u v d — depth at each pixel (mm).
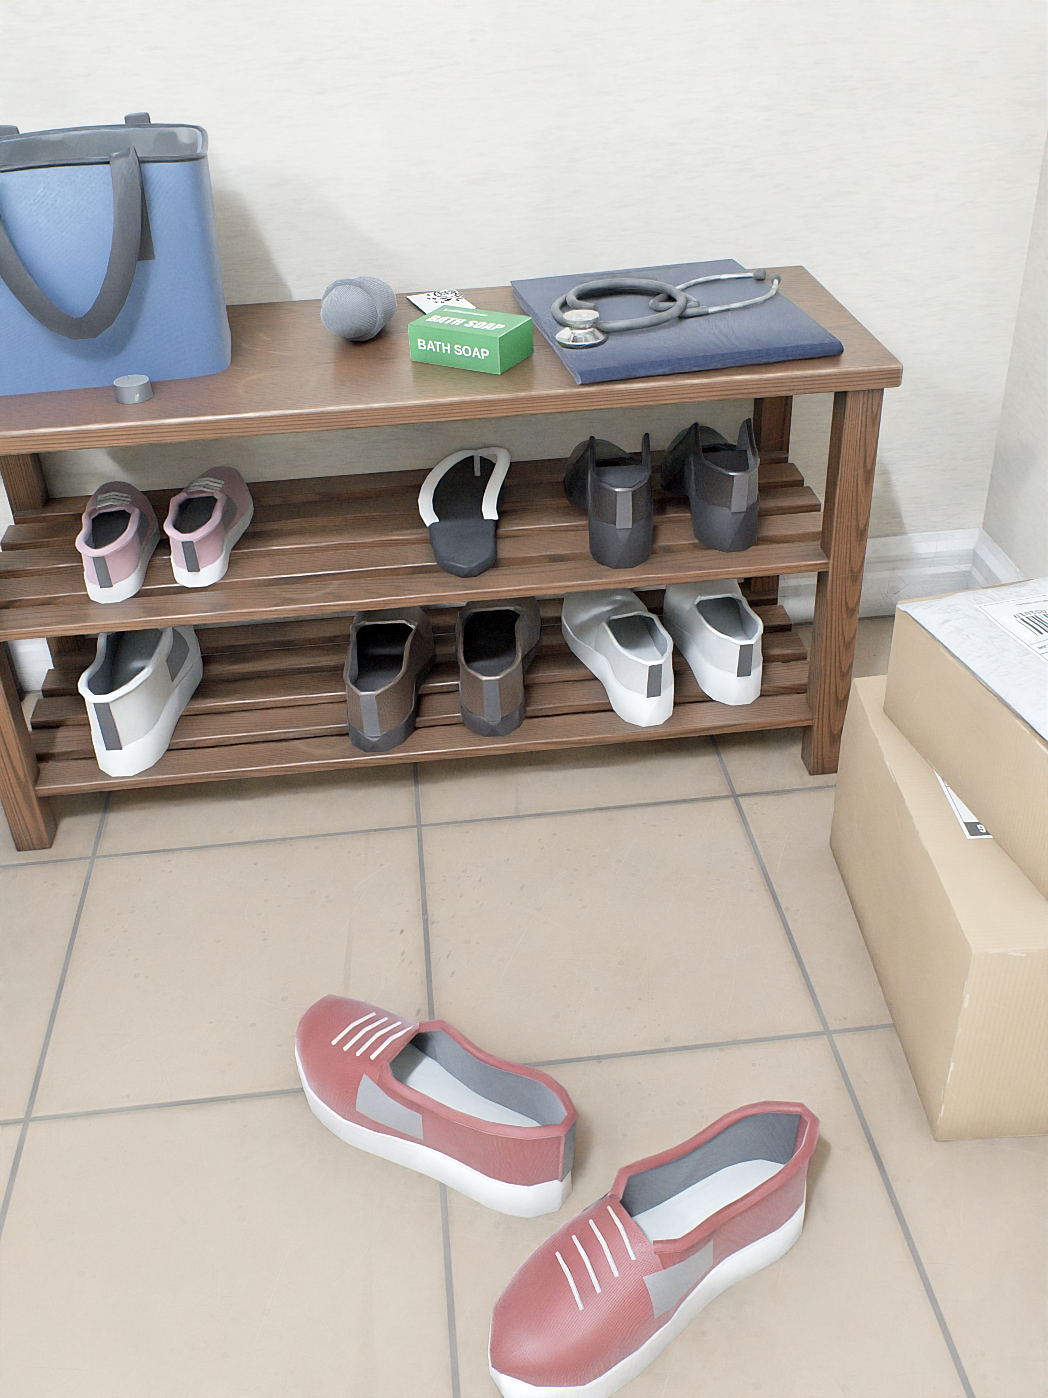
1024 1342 895
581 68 1329
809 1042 1119
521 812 1393
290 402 1152
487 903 1278
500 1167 969
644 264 1441
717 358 1169
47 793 1339
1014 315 1516
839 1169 1014
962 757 1049
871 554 1654
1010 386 1548
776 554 1302
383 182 1368
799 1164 911
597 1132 1051
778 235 1439
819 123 1381
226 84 1303
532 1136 939
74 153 1233
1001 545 1611
